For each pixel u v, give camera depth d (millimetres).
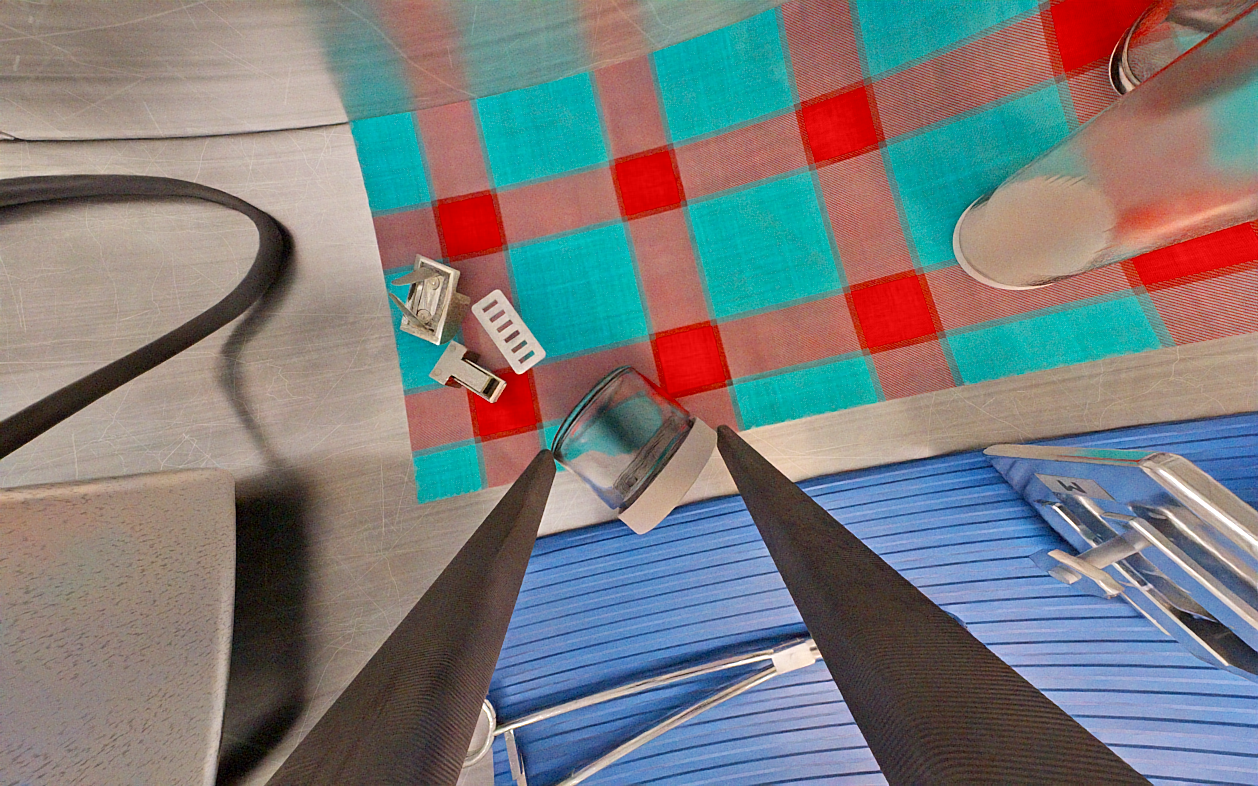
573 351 154
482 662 60
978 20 159
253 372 163
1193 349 141
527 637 140
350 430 157
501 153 167
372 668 52
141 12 140
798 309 150
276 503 155
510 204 164
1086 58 154
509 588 72
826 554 58
